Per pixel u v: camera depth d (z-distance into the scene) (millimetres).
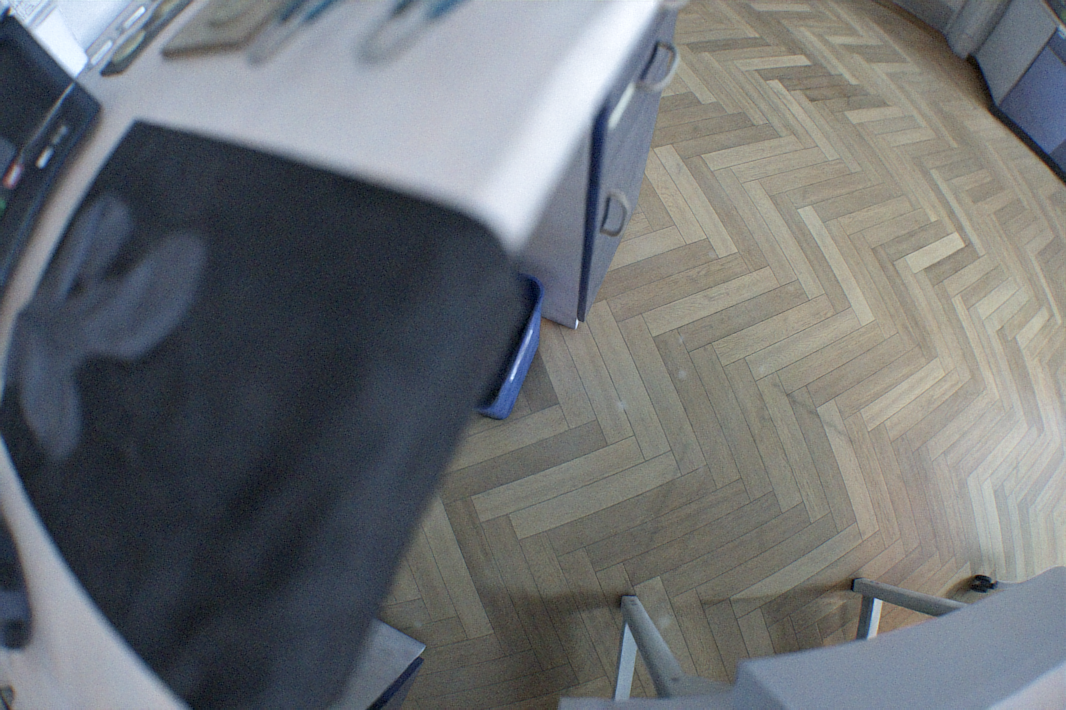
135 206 244
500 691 934
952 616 358
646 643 662
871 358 1137
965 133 1418
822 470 1058
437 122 241
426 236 218
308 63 272
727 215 1285
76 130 265
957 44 1580
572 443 1118
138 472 187
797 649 915
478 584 1025
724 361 1159
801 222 1272
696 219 1283
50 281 233
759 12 1624
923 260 1222
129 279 217
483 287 232
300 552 177
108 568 169
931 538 960
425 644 978
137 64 327
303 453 189
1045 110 1105
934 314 1164
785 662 371
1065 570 302
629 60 454
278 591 171
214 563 174
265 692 156
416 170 231
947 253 1228
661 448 1104
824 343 1158
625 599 955
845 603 939
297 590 173
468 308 225
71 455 190
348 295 211
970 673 200
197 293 217
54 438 191
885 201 1293
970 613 341
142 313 209
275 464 188
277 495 184
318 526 182
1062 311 1128
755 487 1060
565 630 982
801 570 984
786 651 917
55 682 131
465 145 235
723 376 1148
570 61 254
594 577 1020
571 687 932
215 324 211
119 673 147
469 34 267
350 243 219
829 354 1149
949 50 1653
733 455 1088
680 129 1387
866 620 859
